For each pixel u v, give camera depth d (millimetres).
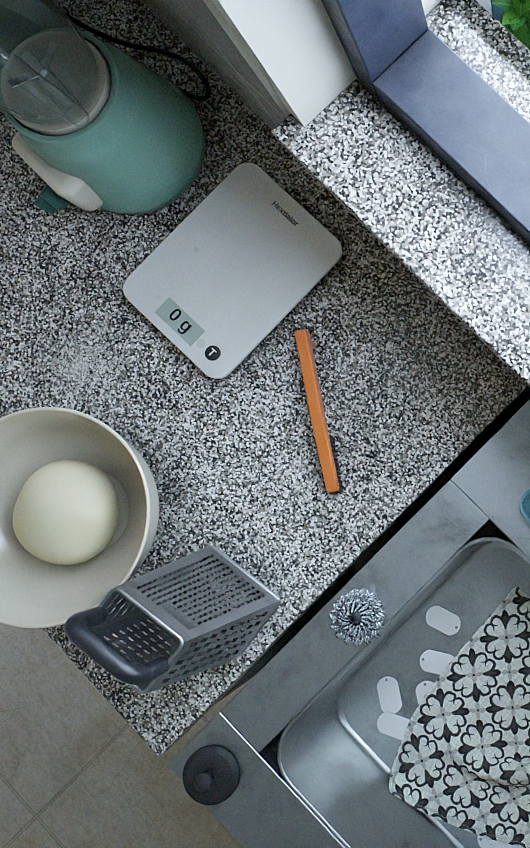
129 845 1659
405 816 923
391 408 845
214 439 844
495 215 640
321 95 635
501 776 938
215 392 850
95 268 867
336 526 833
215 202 854
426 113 619
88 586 804
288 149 651
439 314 856
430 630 986
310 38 569
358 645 806
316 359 852
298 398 848
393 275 861
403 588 825
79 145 738
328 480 816
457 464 1432
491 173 613
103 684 818
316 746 892
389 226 640
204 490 839
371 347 853
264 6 509
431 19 660
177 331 839
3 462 806
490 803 960
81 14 899
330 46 595
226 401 849
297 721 830
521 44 657
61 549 769
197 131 850
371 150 647
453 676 977
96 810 1667
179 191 854
